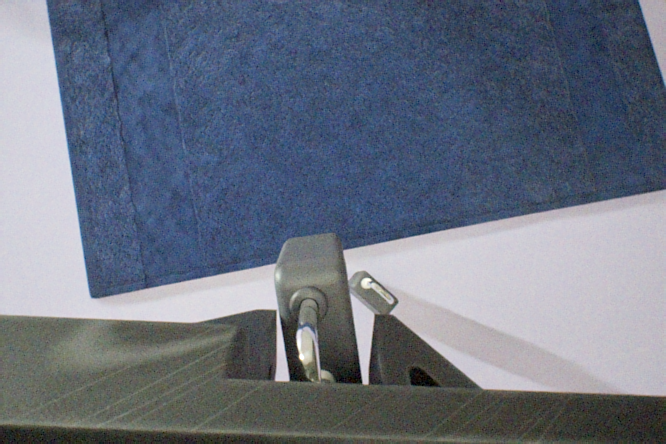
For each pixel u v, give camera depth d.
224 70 0.383
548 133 0.398
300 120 0.383
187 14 0.387
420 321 0.375
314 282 0.104
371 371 0.111
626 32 0.415
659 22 0.424
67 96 0.371
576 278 0.389
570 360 0.380
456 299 0.379
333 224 0.375
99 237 0.360
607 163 0.399
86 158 0.366
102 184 0.365
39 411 0.052
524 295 0.384
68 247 0.361
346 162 0.382
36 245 0.360
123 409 0.053
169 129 0.374
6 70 0.374
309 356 0.081
